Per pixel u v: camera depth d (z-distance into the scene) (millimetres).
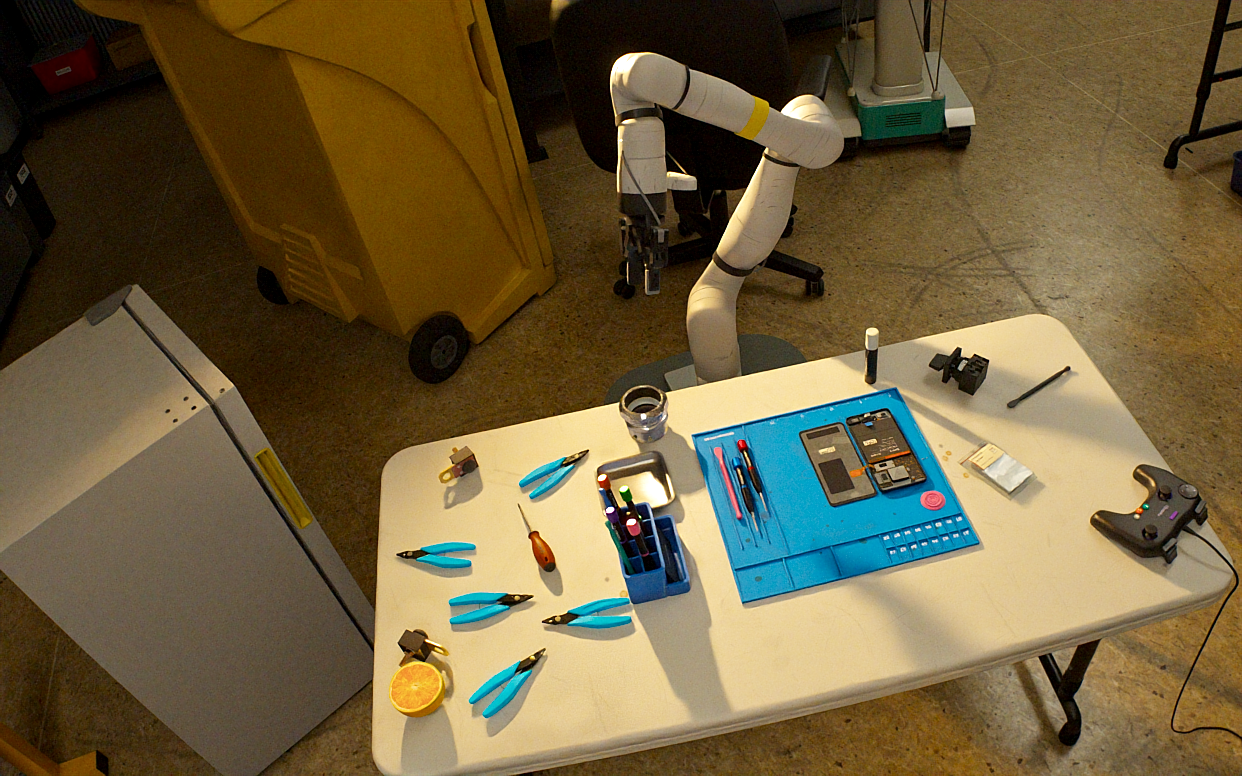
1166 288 2451
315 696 1836
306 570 1678
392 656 1284
